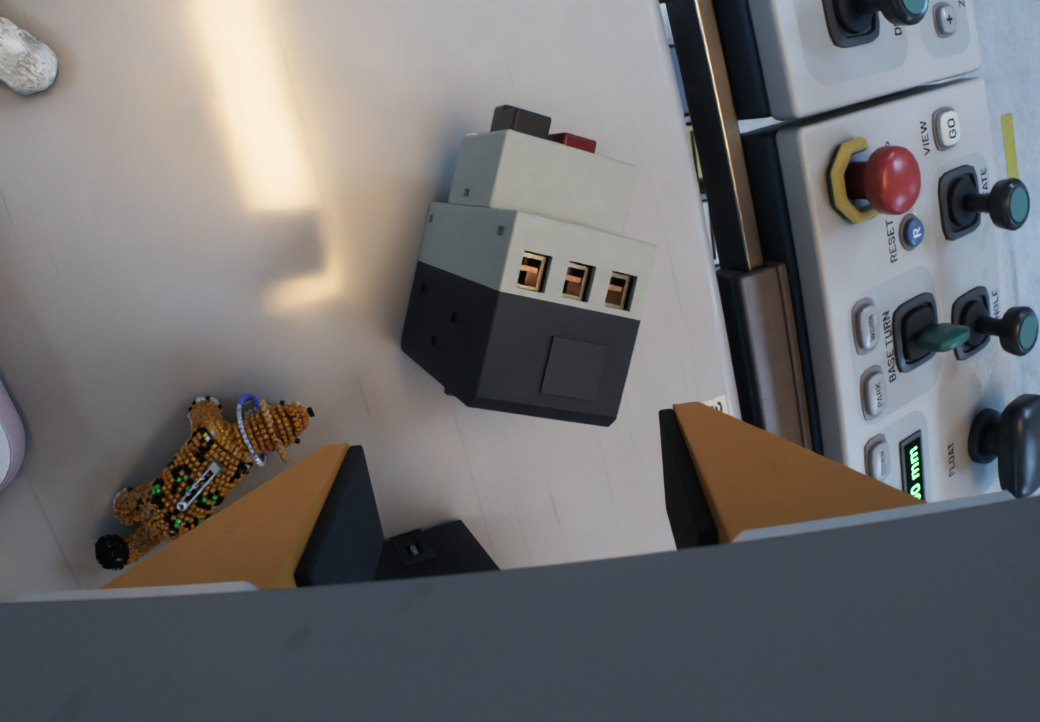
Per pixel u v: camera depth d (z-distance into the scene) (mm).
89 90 253
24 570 275
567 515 348
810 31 332
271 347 292
